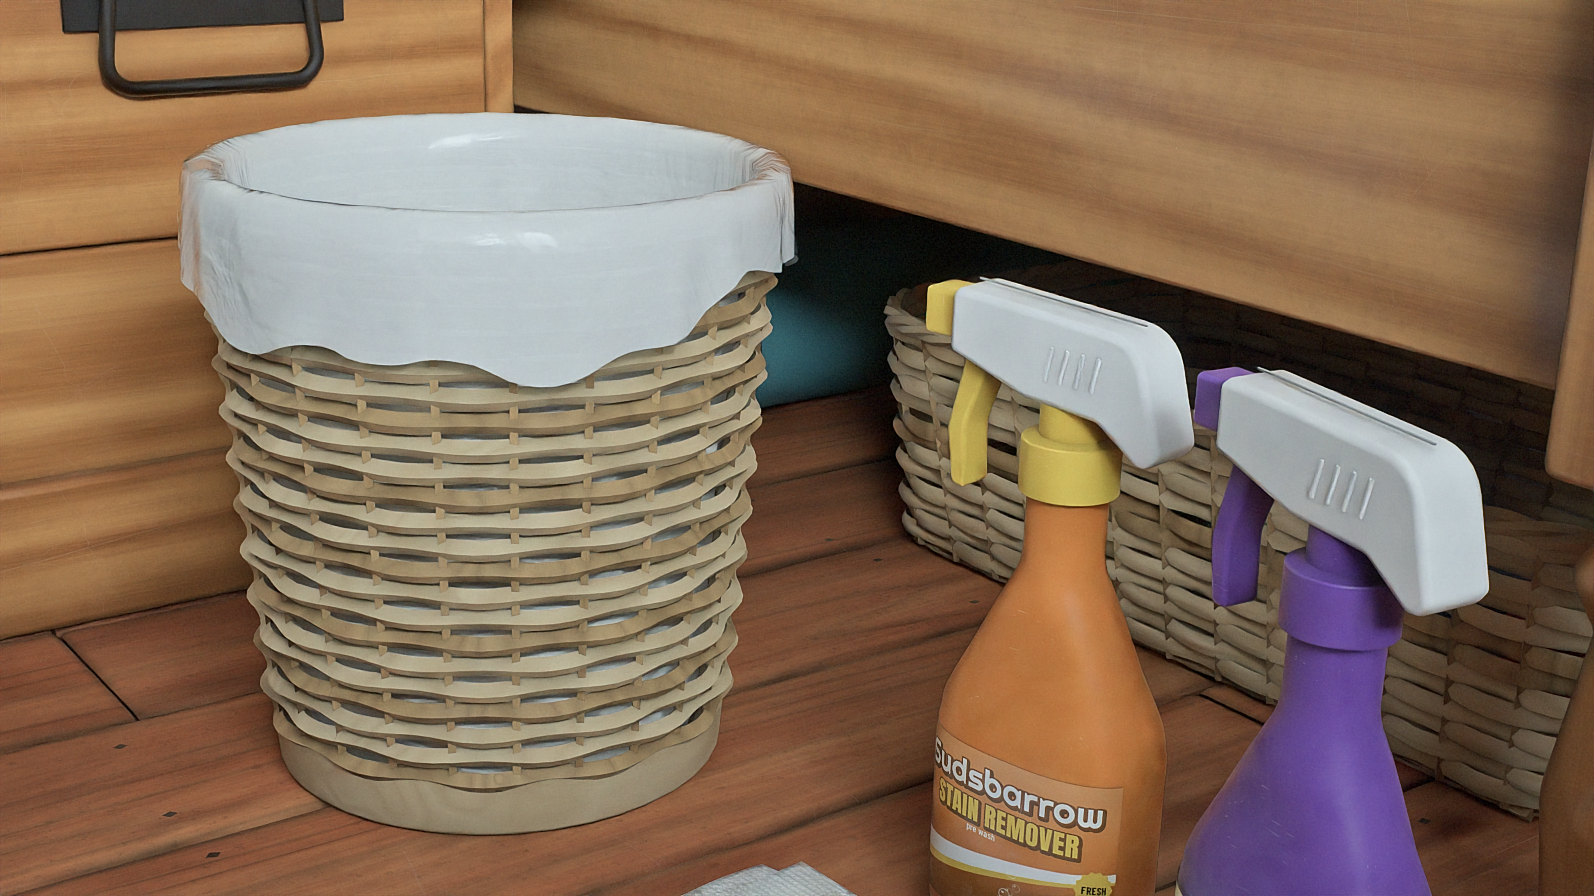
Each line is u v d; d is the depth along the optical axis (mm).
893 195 883
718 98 979
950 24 835
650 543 744
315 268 680
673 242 695
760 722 867
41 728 842
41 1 869
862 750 845
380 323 679
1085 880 667
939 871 709
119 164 907
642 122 864
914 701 892
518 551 718
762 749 843
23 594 923
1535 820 801
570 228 676
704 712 810
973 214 843
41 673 893
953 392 1000
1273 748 564
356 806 773
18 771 806
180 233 737
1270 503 582
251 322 702
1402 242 672
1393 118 667
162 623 952
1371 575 543
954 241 1335
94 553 938
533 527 715
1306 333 1143
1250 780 572
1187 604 908
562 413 705
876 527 1103
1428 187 660
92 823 768
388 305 676
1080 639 657
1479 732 798
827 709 882
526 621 730
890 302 1049
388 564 723
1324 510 541
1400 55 661
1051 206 804
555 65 1099
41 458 921
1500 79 632
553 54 1099
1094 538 658
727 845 769
